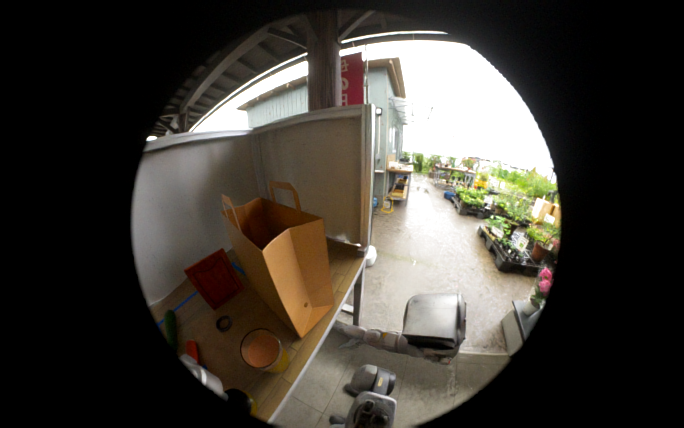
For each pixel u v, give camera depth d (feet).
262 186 2.785
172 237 1.490
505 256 4.571
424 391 1.966
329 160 2.190
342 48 3.429
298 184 2.586
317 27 1.752
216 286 1.351
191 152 1.523
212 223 2.080
